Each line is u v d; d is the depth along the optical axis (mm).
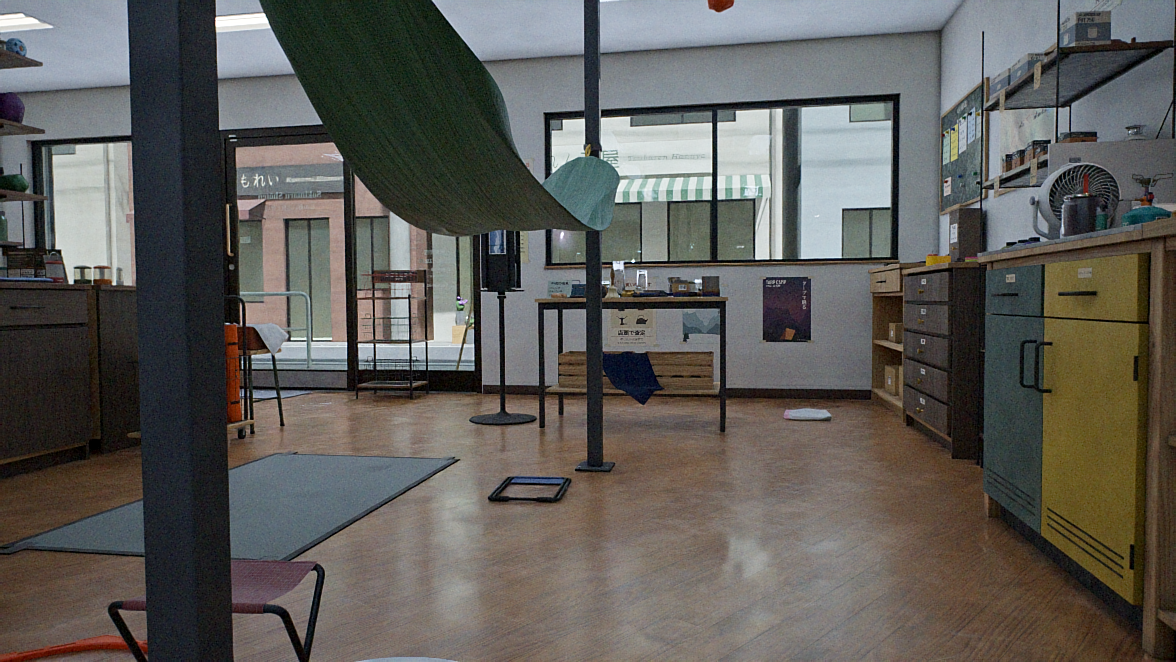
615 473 3183
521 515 2572
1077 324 1819
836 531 2368
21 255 3785
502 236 4516
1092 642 1595
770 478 3072
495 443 3874
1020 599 1825
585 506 2678
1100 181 2344
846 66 5358
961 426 3405
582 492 2873
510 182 1617
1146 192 1974
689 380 4278
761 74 5464
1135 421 1559
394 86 1324
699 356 4262
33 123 6579
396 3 1169
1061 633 1639
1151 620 1532
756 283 5530
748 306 5547
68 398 3429
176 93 770
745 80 5486
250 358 4236
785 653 1557
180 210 775
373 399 5657
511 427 4358
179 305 780
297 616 1760
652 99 5612
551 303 4298
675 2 4707
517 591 1901
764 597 1850
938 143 5269
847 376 5442
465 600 1846
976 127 4432
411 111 1386
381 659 714
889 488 2896
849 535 2327
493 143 1464
